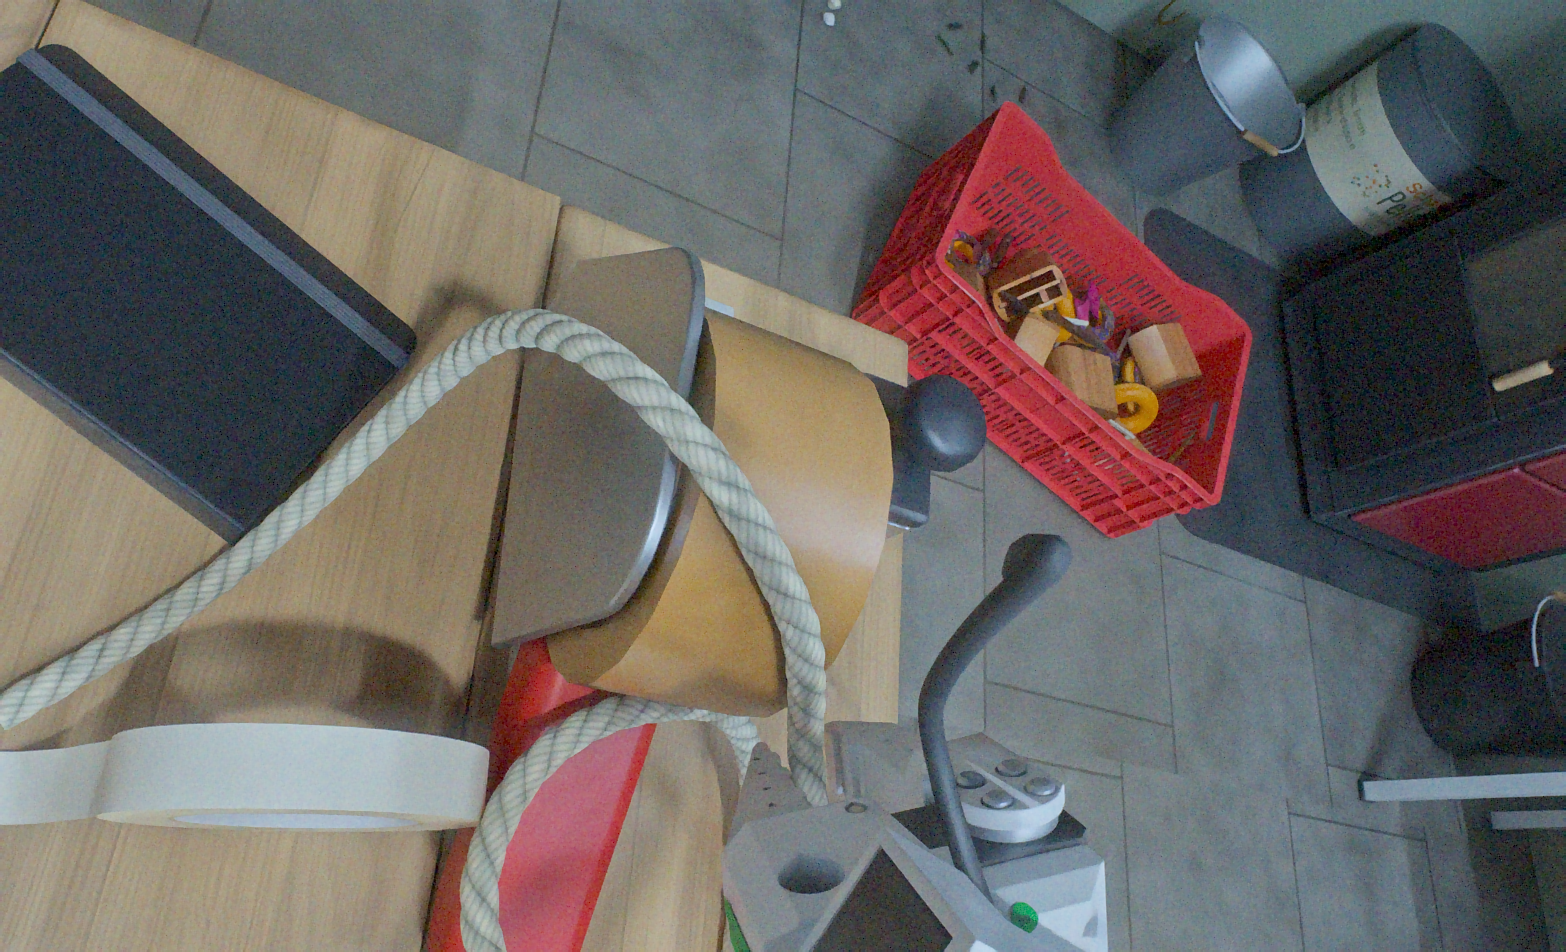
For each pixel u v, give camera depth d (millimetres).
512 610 323
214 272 339
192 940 296
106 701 303
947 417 362
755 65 1756
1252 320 2301
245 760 239
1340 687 2061
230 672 321
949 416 362
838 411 270
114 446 311
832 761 286
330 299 356
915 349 1677
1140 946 1601
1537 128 2524
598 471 291
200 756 240
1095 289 1870
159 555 321
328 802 241
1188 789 1757
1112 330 1890
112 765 252
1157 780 1727
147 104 360
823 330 488
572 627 285
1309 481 2167
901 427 364
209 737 241
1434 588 2348
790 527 253
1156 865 1668
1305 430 2207
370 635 345
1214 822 1765
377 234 389
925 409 360
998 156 1799
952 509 1677
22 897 280
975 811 212
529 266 418
